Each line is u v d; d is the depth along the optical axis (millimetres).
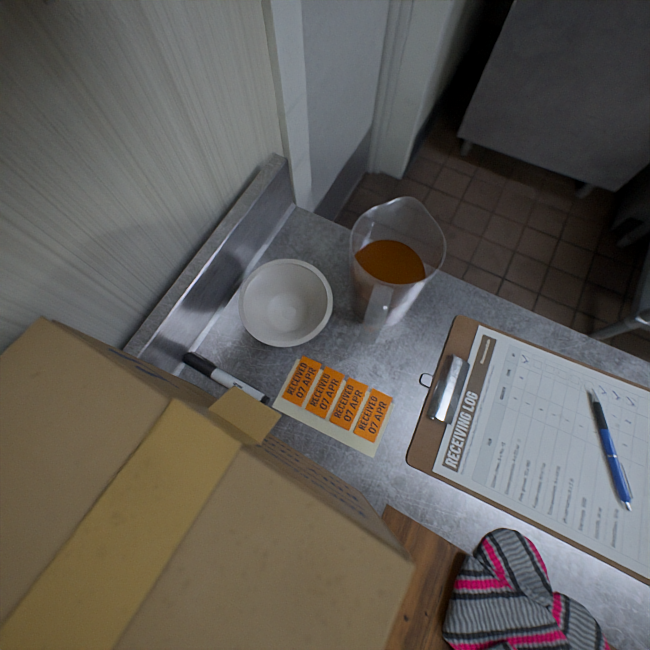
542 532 412
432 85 1424
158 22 295
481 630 363
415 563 400
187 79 343
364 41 1036
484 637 362
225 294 515
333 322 508
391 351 492
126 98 297
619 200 1630
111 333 408
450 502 423
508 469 432
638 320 1169
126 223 355
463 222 1601
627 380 470
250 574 167
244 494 179
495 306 514
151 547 170
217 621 161
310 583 165
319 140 1065
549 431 447
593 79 1179
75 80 259
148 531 172
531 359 480
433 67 1228
